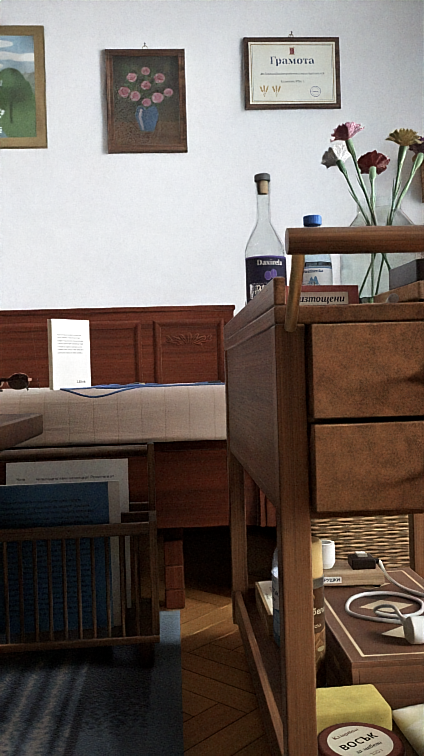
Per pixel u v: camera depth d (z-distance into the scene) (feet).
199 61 7.884
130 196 7.844
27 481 4.759
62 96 7.801
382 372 2.190
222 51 7.898
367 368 2.188
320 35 7.959
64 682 4.038
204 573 6.261
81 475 4.796
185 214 7.878
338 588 4.025
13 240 7.774
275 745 2.619
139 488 5.100
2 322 7.609
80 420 5.003
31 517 4.140
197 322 7.703
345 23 7.975
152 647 4.205
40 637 4.182
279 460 2.229
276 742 2.588
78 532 4.118
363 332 2.187
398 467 2.193
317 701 2.804
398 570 4.350
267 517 5.113
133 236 7.847
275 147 7.933
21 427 3.348
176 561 5.318
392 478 2.192
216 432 5.054
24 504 4.122
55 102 7.797
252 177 7.919
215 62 7.894
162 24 7.861
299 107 7.899
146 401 5.036
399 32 8.009
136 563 4.158
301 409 2.229
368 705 2.758
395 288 2.605
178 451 5.118
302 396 2.229
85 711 3.678
